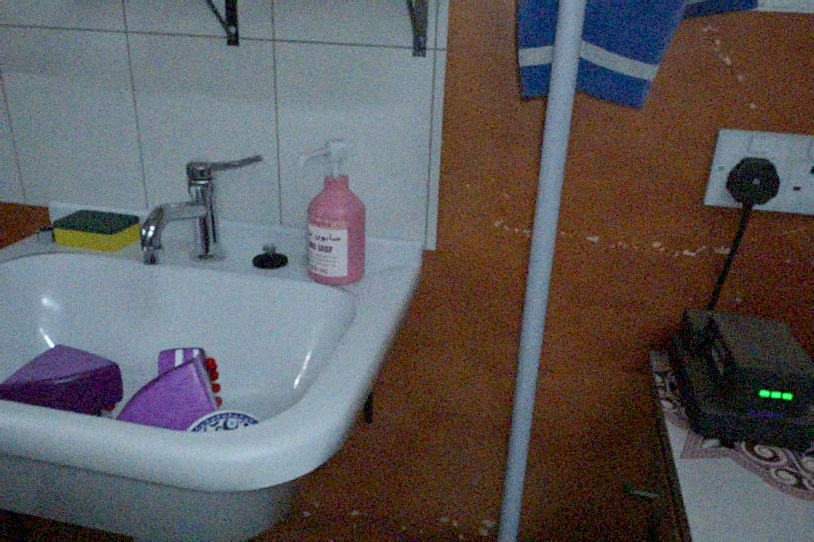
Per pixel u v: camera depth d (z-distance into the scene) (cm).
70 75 89.7
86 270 87.5
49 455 55.4
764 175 73.0
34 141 94.8
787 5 69.3
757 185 73.6
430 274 89.6
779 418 65.6
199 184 82.7
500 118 80.0
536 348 69.8
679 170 77.8
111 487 59.5
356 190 87.0
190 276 84.6
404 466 102.6
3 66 91.4
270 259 86.1
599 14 67.2
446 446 99.5
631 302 85.0
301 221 90.4
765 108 73.4
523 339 69.9
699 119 75.3
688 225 79.9
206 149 89.4
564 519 99.8
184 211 79.0
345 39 80.1
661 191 79.1
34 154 95.6
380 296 79.0
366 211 87.8
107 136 91.9
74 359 79.7
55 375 75.0
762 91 72.8
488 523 103.2
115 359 88.0
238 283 83.4
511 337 90.5
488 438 97.4
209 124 88.0
